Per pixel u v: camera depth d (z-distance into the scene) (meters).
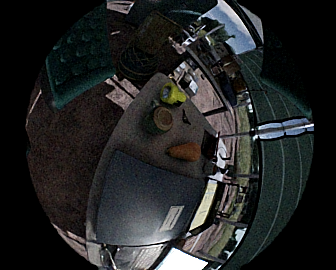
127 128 0.211
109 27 0.563
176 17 0.266
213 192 0.456
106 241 0.078
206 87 2.268
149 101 0.258
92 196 0.127
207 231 1.867
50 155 0.276
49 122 0.281
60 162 0.365
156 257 0.146
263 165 0.382
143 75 0.912
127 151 0.205
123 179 0.140
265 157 0.391
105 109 0.743
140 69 0.813
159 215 0.178
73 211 0.305
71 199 0.349
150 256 0.135
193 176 0.349
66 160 0.423
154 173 0.178
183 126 0.338
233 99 0.647
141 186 0.159
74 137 0.513
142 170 0.163
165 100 0.257
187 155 0.268
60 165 0.359
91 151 0.624
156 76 0.283
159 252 0.164
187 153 0.267
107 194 0.117
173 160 0.291
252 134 0.569
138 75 0.880
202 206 0.375
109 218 0.107
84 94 0.578
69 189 0.372
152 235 0.158
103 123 0.727
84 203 0.445
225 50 0.983
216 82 0.559
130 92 0.929
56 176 0.290
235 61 0.786
